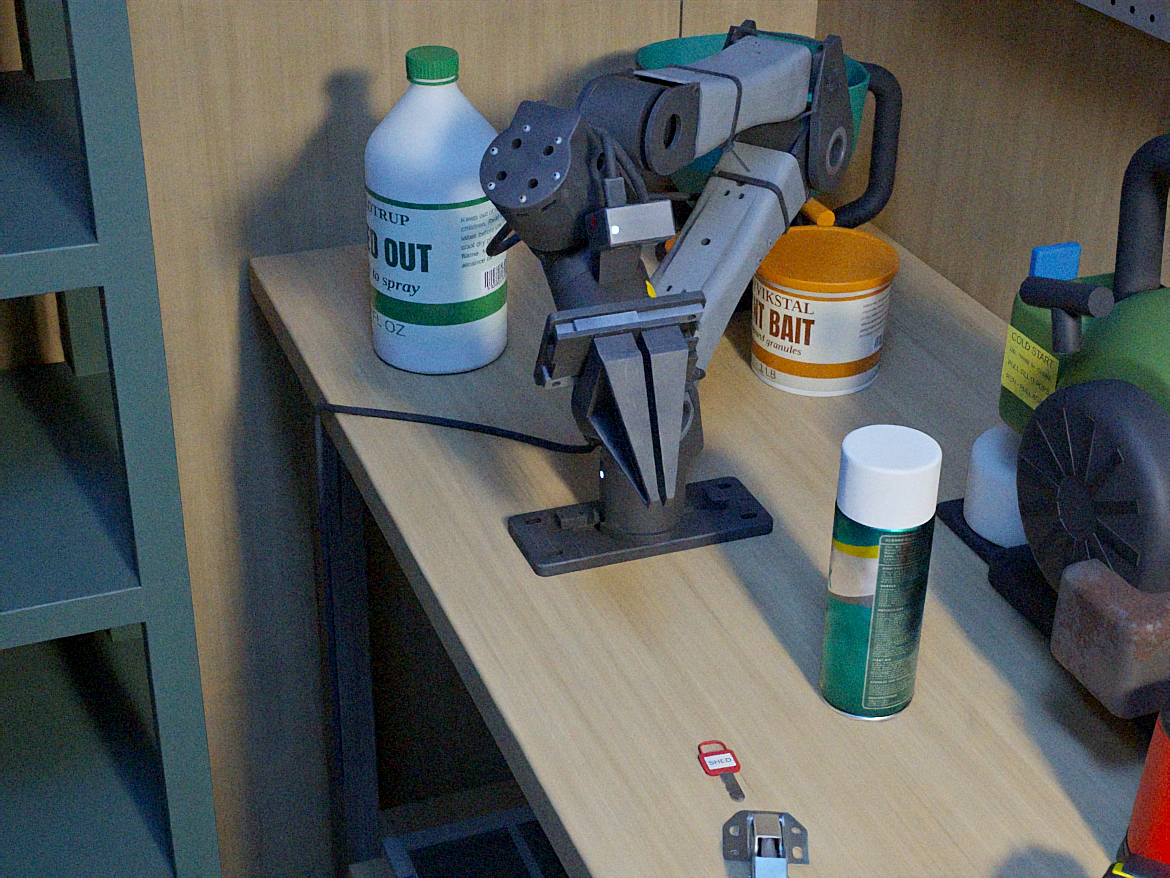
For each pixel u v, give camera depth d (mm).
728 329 1689
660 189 2001
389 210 1530
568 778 1123
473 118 1528
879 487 1092
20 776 1766
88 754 1797
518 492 1424
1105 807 1106
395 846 2100
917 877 1050
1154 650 1056
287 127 1814
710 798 1108
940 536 1376
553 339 1120
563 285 1145
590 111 1186
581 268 1139
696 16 1921
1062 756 1148
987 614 1286
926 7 1762
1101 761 1145
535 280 1780
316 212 1867
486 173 1105
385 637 2145
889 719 1177
